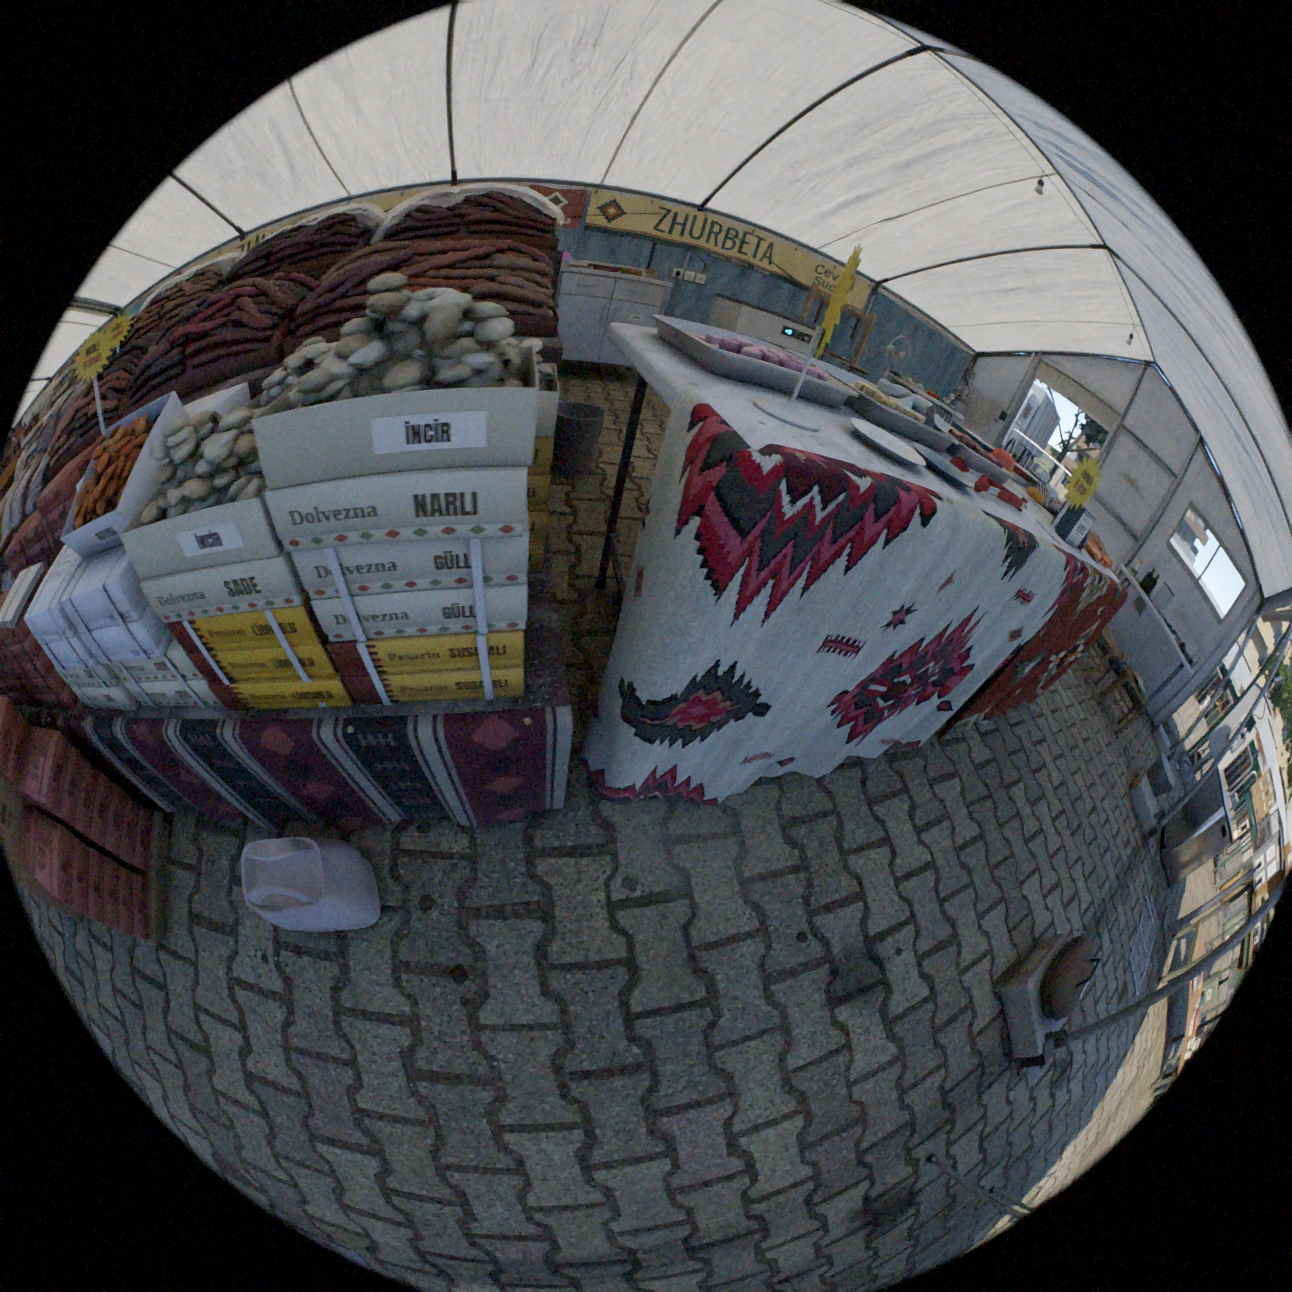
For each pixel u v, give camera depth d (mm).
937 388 3886
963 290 2193
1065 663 1152
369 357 214
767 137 1126
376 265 452
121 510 174
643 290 2150
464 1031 491
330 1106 268
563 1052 510
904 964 696
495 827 764
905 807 986
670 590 407
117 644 227
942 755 1134
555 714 540
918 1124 382
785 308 3047
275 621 331
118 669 259
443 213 626
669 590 409
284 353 469
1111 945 660
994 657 757
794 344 2647
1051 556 509
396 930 578
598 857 775
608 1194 292
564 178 1734
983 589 517
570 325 2259
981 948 719
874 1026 592
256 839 569
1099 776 1279
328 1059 347
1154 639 1962
